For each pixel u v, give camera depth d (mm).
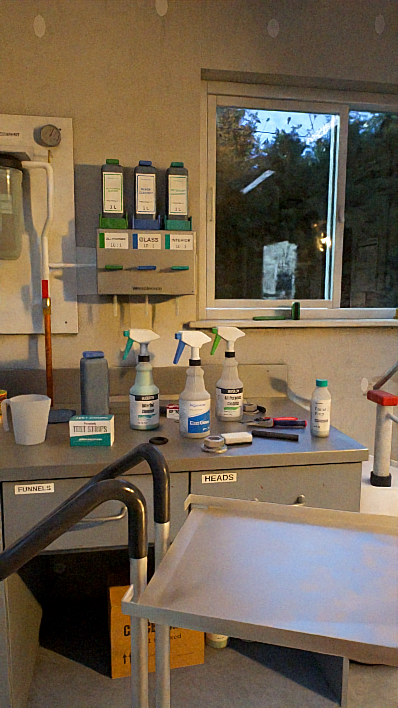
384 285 8674
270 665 1579
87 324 1782
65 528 655
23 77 1642
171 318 1829
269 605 637
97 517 1170
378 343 1979
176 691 1475
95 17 1653
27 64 1639
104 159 1717
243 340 1886
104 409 1457
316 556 755
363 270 8755
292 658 1609
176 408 1584
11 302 1713
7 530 1178
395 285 8824
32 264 1708
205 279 1927
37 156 1664
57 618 1799
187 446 1307
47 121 1655
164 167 1754
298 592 664
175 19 1695
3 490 1164
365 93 1932
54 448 1286
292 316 1919
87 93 1680
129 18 1671
